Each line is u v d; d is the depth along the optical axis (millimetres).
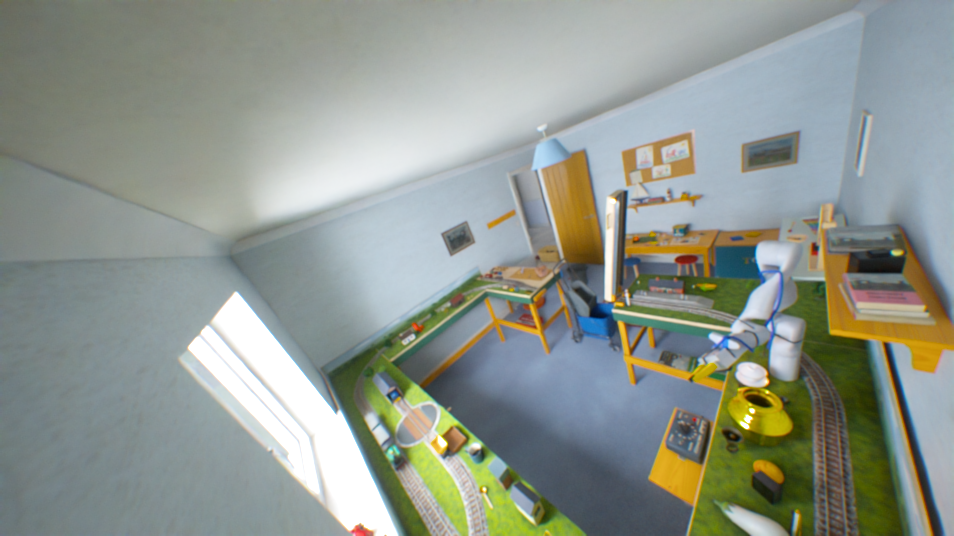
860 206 1717
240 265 2152
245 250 2167
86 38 183
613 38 604
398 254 3016
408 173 1852
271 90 320
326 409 1707
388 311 2977
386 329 2945
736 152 2938
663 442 1216
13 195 291
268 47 251
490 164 3845
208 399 504
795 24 1643
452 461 1396
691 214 3517
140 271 586
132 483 275
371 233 2809
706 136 3043
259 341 1469
